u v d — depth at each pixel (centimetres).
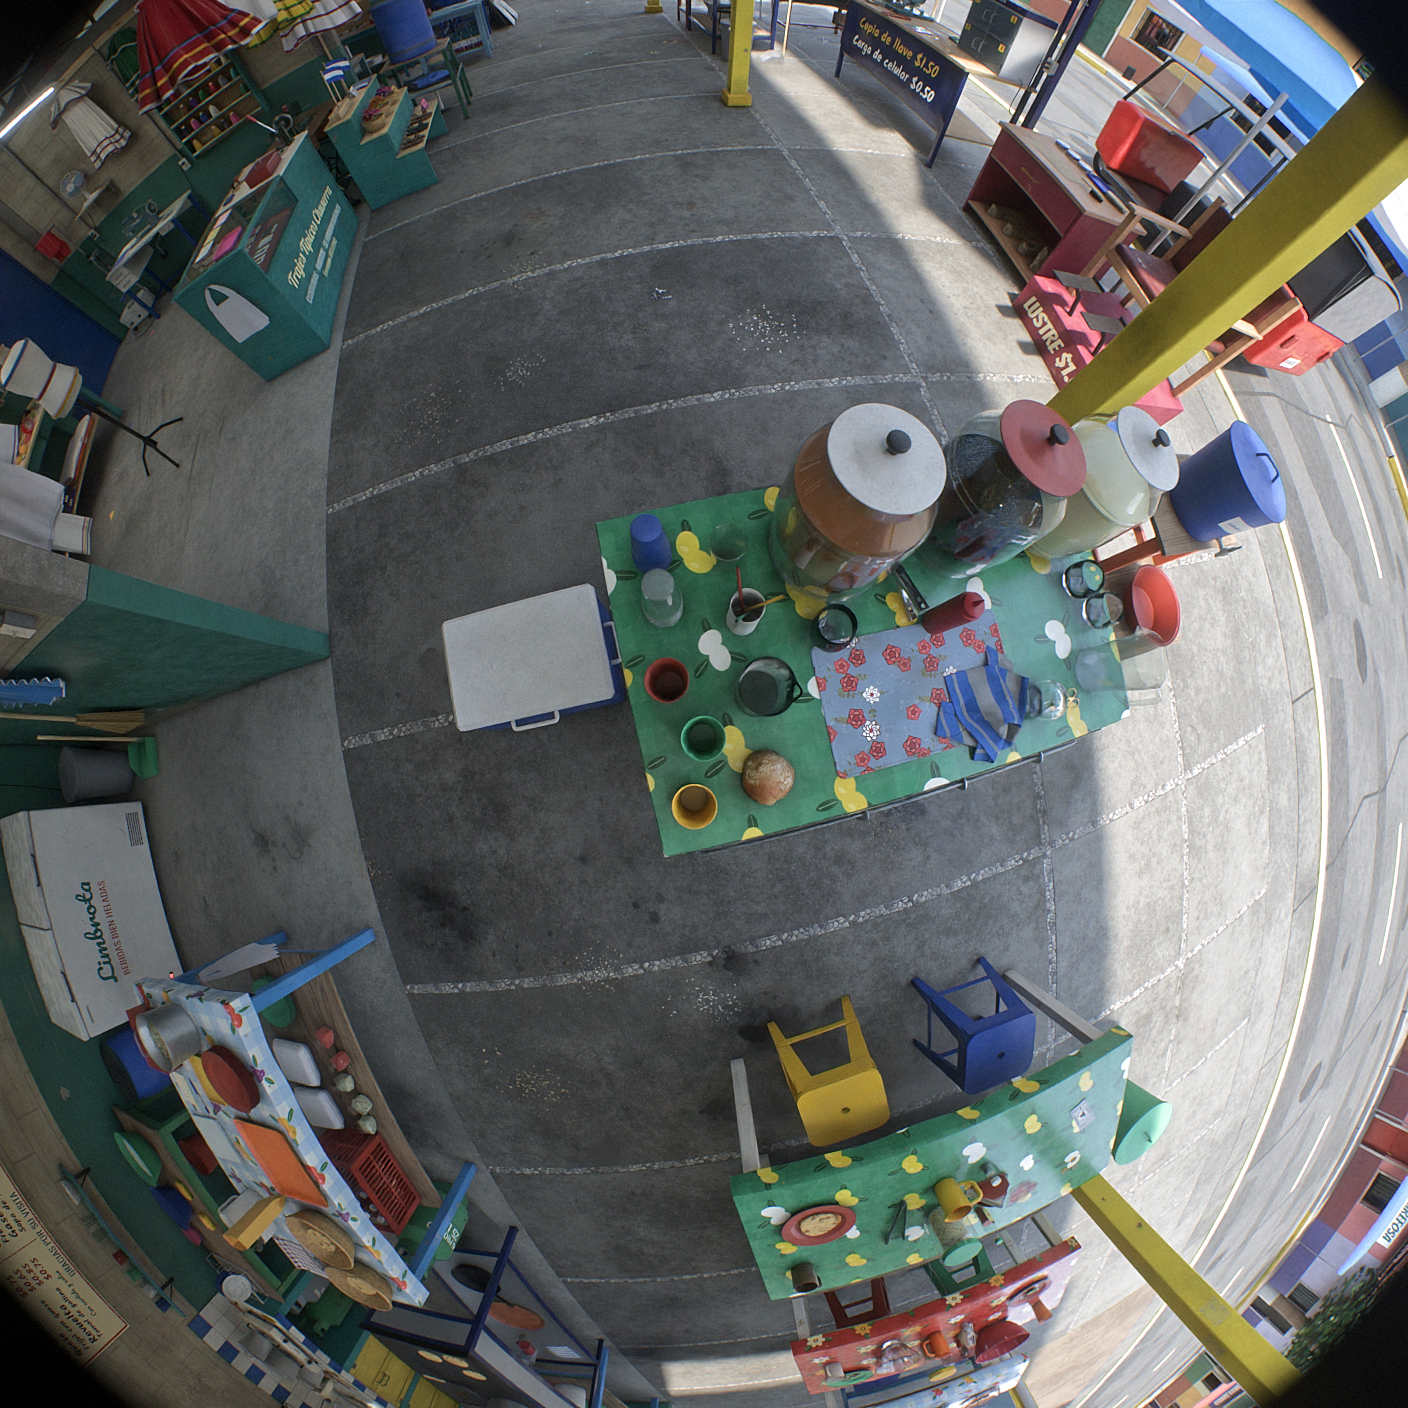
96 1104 77.9
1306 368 155.5
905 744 98.6
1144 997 168.2
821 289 195.1
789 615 100.7
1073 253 157.9
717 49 225.9
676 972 171.4
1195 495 88.2
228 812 173.7
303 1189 79.5
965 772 98.4
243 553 183.7
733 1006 170.3
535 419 188.1
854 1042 143.2
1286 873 172.1
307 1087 133.8
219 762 175.5
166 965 150.5
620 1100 166.1
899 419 62.1
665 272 195.3
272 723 177.4
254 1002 97.7
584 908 173.1
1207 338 56.7
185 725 176.7
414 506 185.0
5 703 66.8
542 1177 161.3
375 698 178.6
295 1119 87.1
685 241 197.7
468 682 145.7
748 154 205.9
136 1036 74.7
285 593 182.0
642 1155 163.4
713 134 208.2
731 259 196.4
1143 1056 164.8
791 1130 165.0
